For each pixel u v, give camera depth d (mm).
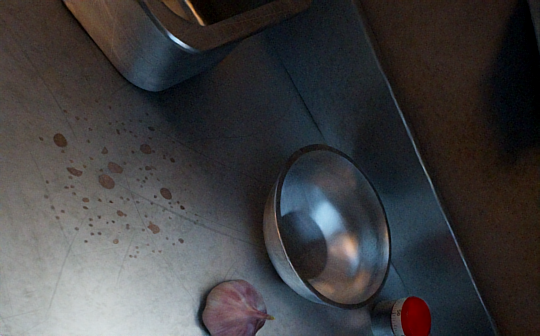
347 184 359
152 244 262
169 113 277
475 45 284
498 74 290
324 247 389
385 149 369
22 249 210
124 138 253
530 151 317
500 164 337
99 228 239
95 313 234
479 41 281
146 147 263
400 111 336
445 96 321
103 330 237
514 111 302
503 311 461
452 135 341
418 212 402
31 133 216
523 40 268
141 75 241
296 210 363
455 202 388
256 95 337
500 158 334
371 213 372
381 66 317
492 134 323
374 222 375
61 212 224
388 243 368
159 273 264
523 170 331
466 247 422
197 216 288
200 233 289
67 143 229
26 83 216
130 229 252
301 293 313
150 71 235
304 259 367
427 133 352
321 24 317
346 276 387
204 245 291
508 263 408
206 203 294
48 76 224
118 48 227
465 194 376
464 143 341
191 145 288
